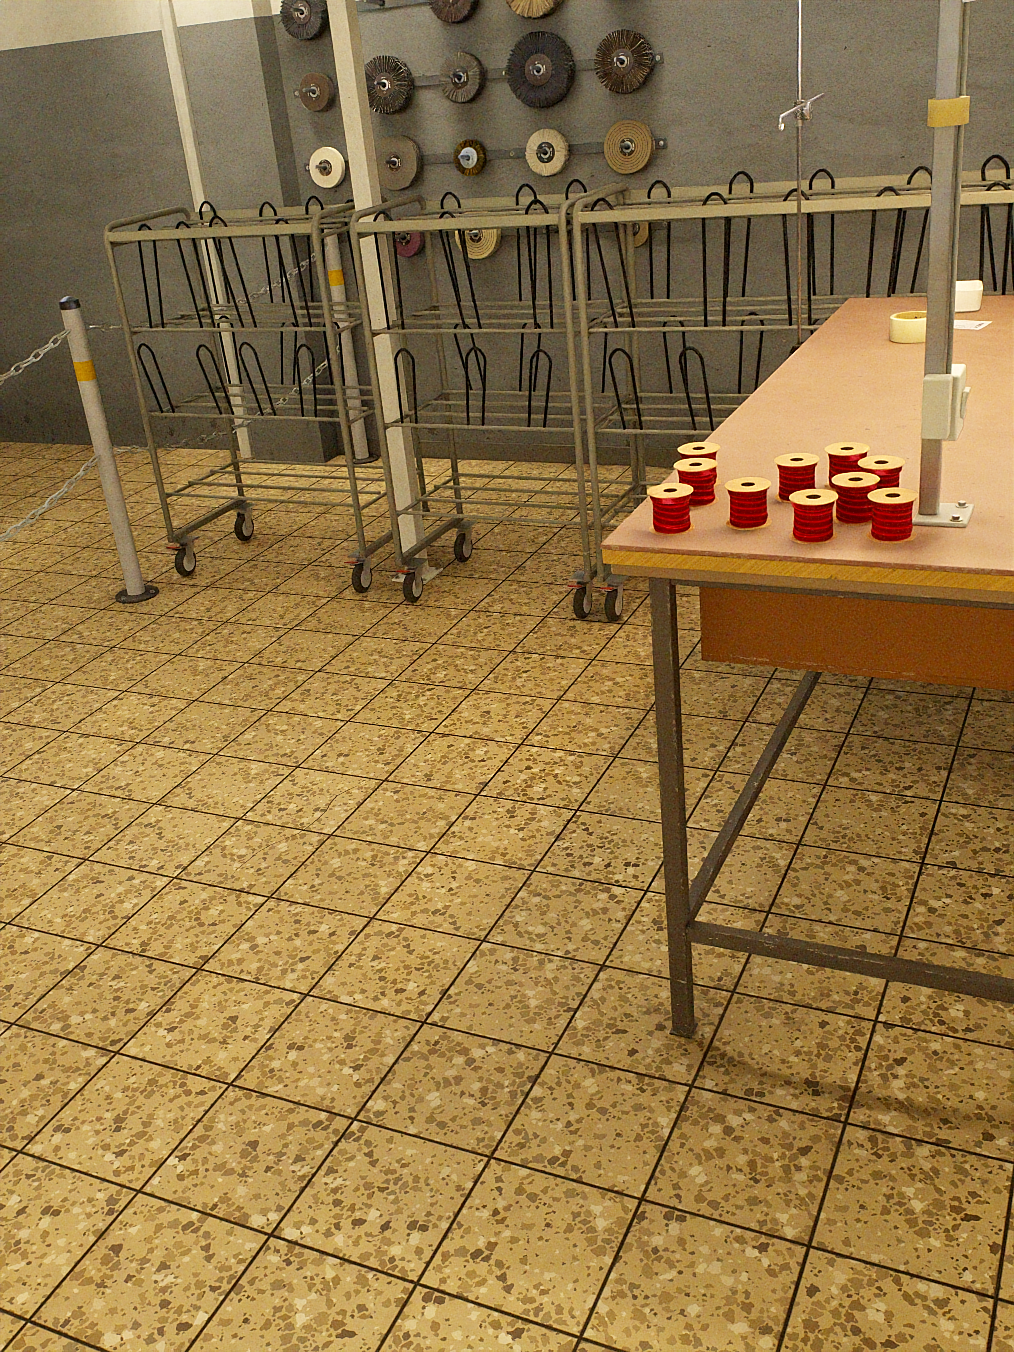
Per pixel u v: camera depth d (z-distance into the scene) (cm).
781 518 187.9
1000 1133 203.4
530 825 295.8
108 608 443.5
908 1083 214.6
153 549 494.0
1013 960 239.0
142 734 356.0
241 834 304.6
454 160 500.1
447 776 319.3
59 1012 252.7
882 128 439.0
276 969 258.0
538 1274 188.6
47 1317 190.3
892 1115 208.8
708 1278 185.2
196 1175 211.9
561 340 519.1
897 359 263.0
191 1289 192.2
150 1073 234.7
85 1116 226.5
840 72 437.0
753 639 203.9
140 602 445.5
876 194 337.9
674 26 452.3
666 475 512.9
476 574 438.0
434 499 417.8
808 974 241.1
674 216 333.8
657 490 187.0
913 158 439.0
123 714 368.3
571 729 334.5
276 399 572.0
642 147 468.9
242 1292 190.8
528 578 430.2
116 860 299.8
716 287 484.7
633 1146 208.3
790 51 440.6
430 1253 193.7
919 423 222.6
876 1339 174.2
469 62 481.5
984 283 446.4
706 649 208.1
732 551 178.3
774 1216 193.6
